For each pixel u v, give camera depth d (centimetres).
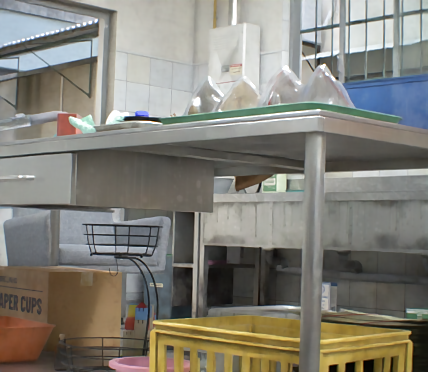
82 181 224.3
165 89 649.0
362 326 206.8
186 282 588.4
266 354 183.9
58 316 304.1
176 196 244.8
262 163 250.4
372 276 514.7
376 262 541.3
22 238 405.3
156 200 240.1
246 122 180.3
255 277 597.8
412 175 519.3
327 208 488.0
